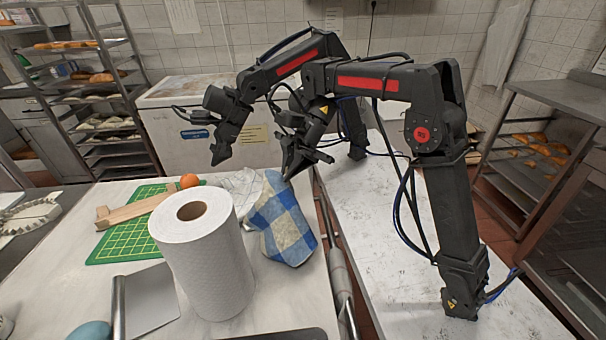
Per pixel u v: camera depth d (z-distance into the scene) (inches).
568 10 62.60
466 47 89.39
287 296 19.92
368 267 22.24
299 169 22.01
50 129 74.62
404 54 15.82
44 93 67.80
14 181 62.64
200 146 71.31
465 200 15.28
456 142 14.52
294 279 21.09
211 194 16.40
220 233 14.35
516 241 64.39
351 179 32.75
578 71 60.82
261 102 65.86
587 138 47.10
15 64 55.64
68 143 67.34
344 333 22.17
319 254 23.03
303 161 21.97
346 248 25.30
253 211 21.91
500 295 19.86
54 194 31.10
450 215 15.48
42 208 29.16
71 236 25.74
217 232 14.12
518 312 18.78
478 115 94.46
